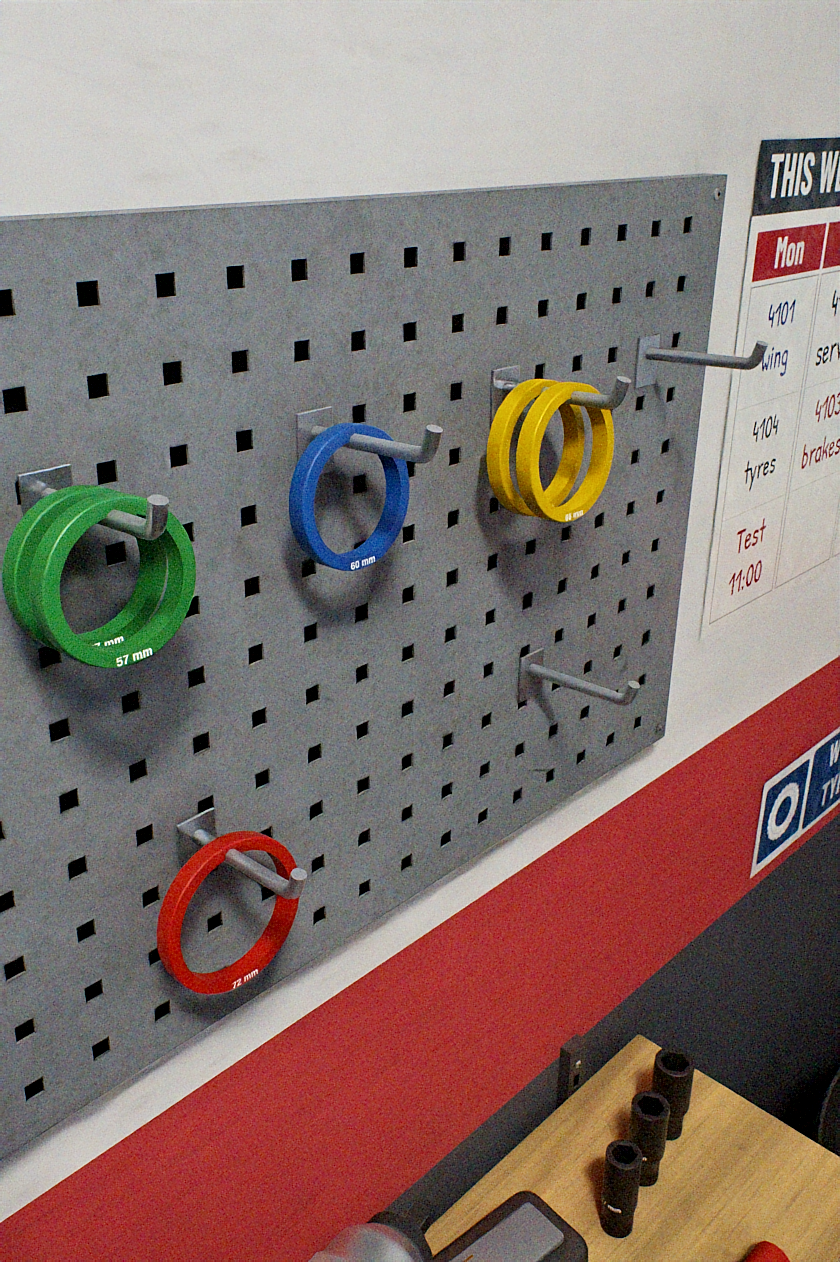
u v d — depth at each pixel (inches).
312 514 22.12
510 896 35.67
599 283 28.69
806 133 35.12
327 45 21.69
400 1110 34.64
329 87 21.99
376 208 22.76
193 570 19.34
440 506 26.78
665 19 28.67
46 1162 24.82
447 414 26.03
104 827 22.35
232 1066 28.37
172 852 23.84
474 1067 37.15
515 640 30.58
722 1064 54.19
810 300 38.29
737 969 51.99
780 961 55.94
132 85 19.14
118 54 18.82
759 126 33.14
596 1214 37.37
